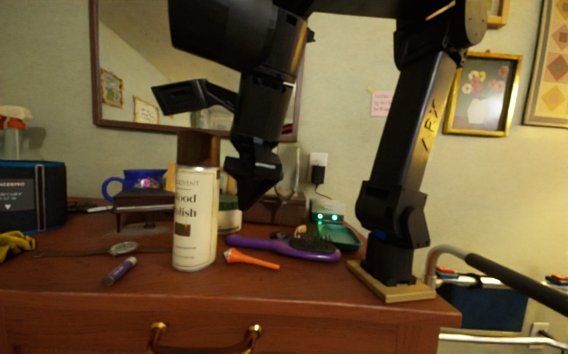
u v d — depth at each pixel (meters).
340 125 0.692
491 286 0.632
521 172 0.724
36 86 0.657
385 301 0.248
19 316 0.244
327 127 0.692
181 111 0.174
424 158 0.259
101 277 0.261
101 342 0.250
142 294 0.234
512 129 0.709
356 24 0.662
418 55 0.265
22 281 0.245
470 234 0.743
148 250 0.329
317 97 0.681
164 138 0.682
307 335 0.256
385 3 0.227
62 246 0.335
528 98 0.691
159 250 0.332
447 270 0.594
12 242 0.301
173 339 0.252
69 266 0.281
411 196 0.248
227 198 0.453
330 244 0.365
